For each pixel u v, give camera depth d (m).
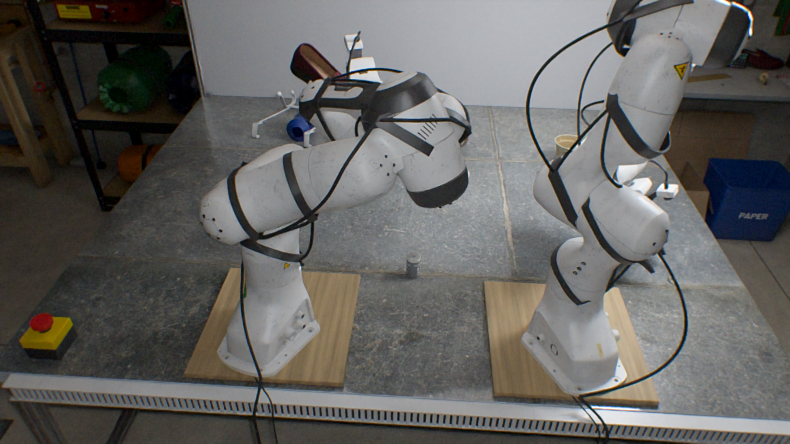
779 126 2.821
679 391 1.122
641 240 0.923
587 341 1.093
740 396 1.115
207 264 1.405
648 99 0.881
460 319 1.269
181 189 1.668
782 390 1.127
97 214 2.801
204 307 1.288
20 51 2.768
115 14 2.311
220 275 1.374
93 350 1.185
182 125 1.987
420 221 1.558
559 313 1.115
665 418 1.076
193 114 2.055
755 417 1.078
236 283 1.333
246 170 0.998
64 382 1.124
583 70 2.041
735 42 0.882
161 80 2.659
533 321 1.178
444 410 1.084
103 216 2.788
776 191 2.517
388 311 1.286
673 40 0.870
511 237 1.507
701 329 1.254
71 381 1.126
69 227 2.715
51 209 2.829
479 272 1.395
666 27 0.905
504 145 1.902
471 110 2.110
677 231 1.537
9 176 3.064
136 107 2.564
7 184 3.002
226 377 1.124
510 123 2.031
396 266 1.408
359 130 1.218
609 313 1.271
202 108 2.095
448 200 0.892
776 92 2.273
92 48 2.829
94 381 1.127
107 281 1.352
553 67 2.041
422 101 0.839
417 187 0.889
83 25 2.331
